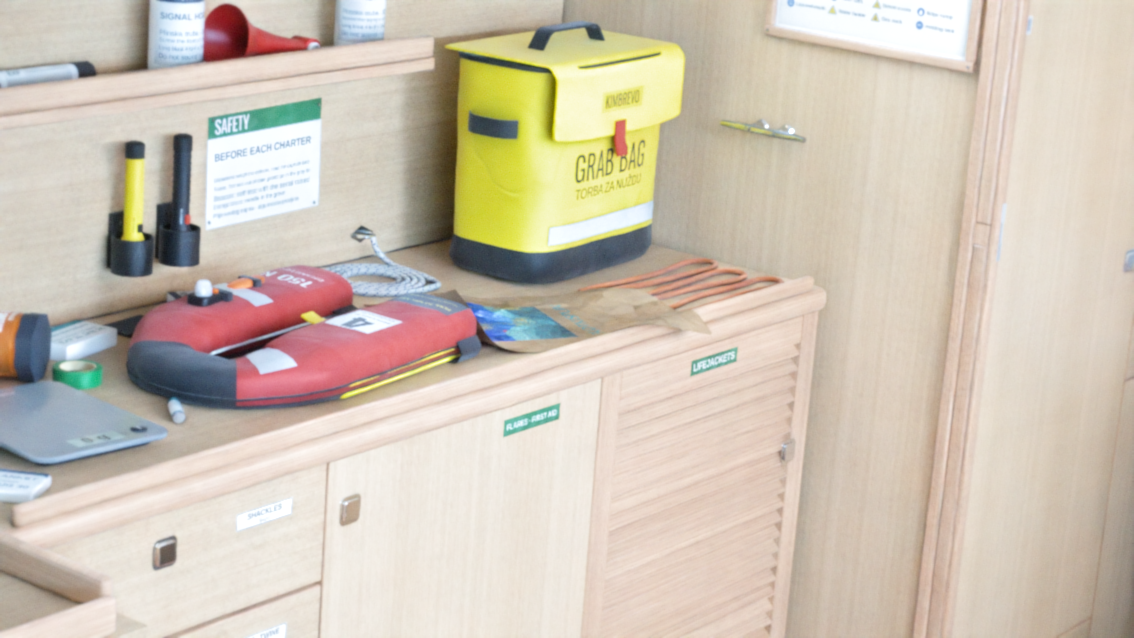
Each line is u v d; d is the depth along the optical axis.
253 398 2.798
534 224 3.384
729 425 3.452
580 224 3.439
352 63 3.194
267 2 3.243
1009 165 3.383
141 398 2.826
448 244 3.612
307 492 2.755
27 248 3.012
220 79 3.013
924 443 3.510
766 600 3.638
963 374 3.439
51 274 3.052
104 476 2.572
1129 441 4.028
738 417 3.446
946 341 3.461
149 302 3.195
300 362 2.822
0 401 2.722
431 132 3.564
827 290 3.565
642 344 3.196
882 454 3.555
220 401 2.795
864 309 3.533
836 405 3.589
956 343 3.438
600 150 3.438
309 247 3.413
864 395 3.557
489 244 3.420
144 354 2.846
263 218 3.328
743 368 3.431
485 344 3.135
